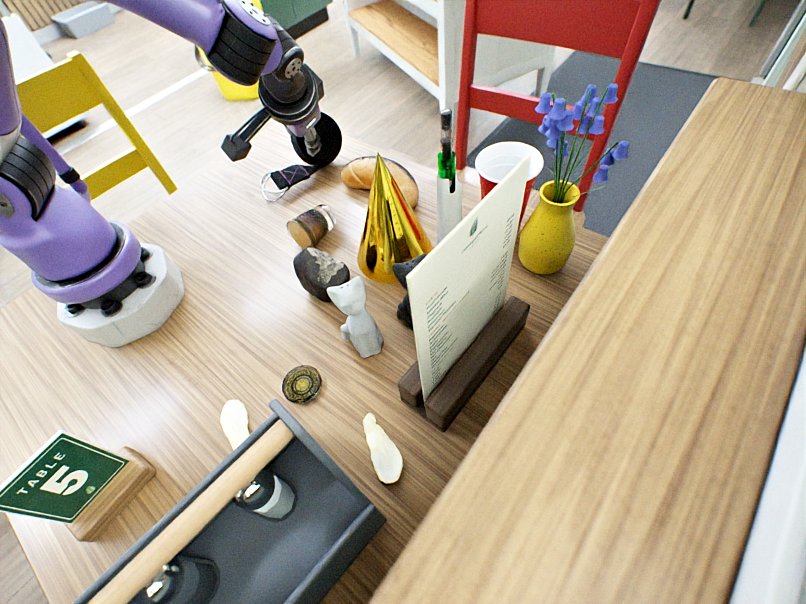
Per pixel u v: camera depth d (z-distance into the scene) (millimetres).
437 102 2201
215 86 2634
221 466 348
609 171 1712
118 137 2393
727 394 183
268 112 467
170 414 461
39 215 418
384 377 456
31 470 330
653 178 271
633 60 724
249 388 468
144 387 486
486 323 440
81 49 3322
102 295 490
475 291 357
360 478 396
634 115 1917
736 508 158
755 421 175
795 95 303
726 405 181
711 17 2388
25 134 512
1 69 322
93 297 471
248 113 2376
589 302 220
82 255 447
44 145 529
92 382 499
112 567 313
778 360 189
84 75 846
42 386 504
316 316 517
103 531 393
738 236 234
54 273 446
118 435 454
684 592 145
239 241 617
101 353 523
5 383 514
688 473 167
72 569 380
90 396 488
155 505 404
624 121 1900
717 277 219
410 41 2080
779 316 202
